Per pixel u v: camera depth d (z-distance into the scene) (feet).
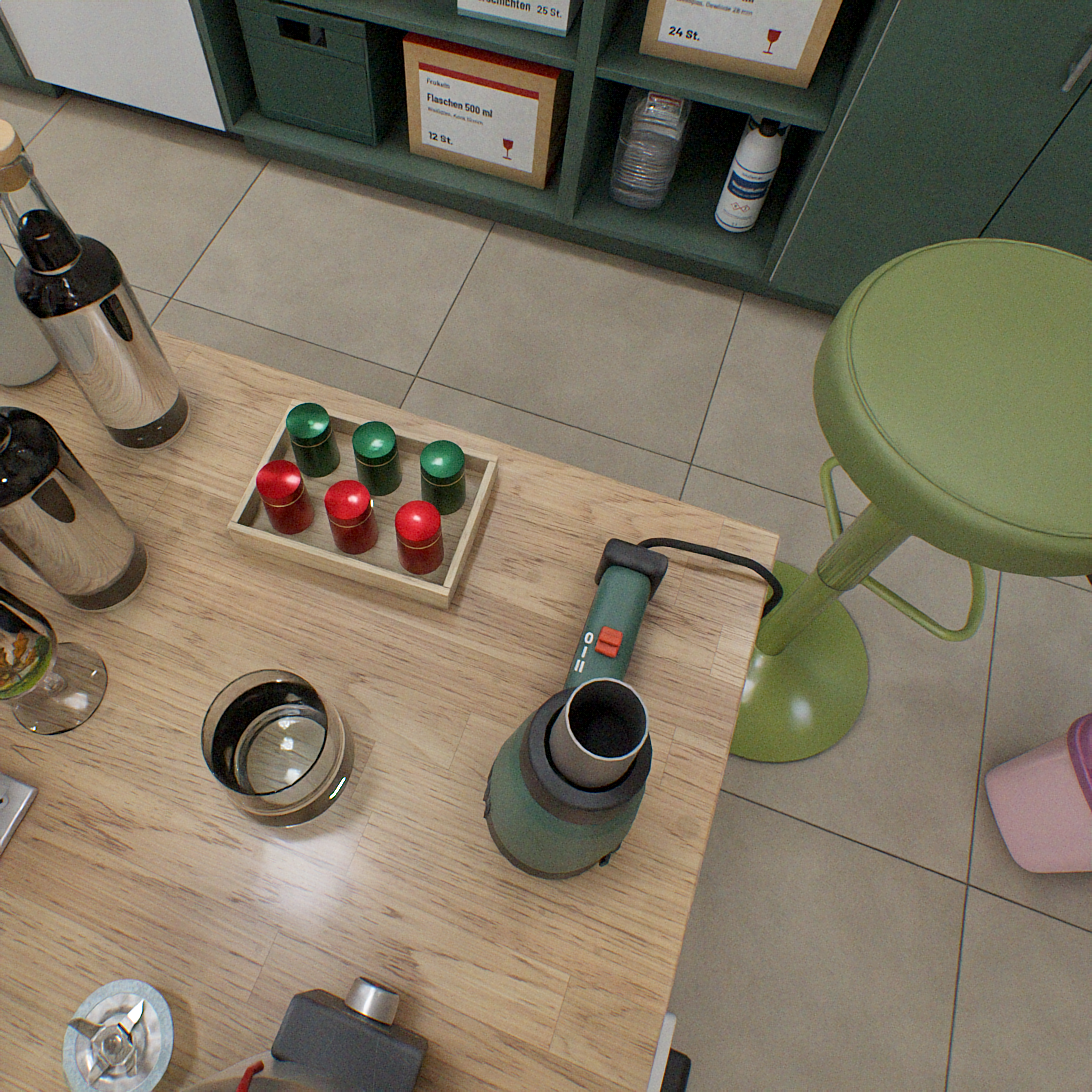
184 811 1.814
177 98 6.588
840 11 5.341
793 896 4.423
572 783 1.318
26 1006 1.648
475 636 1.995
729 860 4.504
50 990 1.660
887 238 5.251
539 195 6.252
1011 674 4.970
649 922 1.714
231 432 2.260
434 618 2.016
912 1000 4.205
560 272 6.420
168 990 1.660
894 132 4.685
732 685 1.939
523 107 5.746
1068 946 4.314
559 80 5.560
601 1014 1.640
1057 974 4.257
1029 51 4.115
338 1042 1.374
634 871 1.758
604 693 1.188
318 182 6.874
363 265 6.458
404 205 6.751
